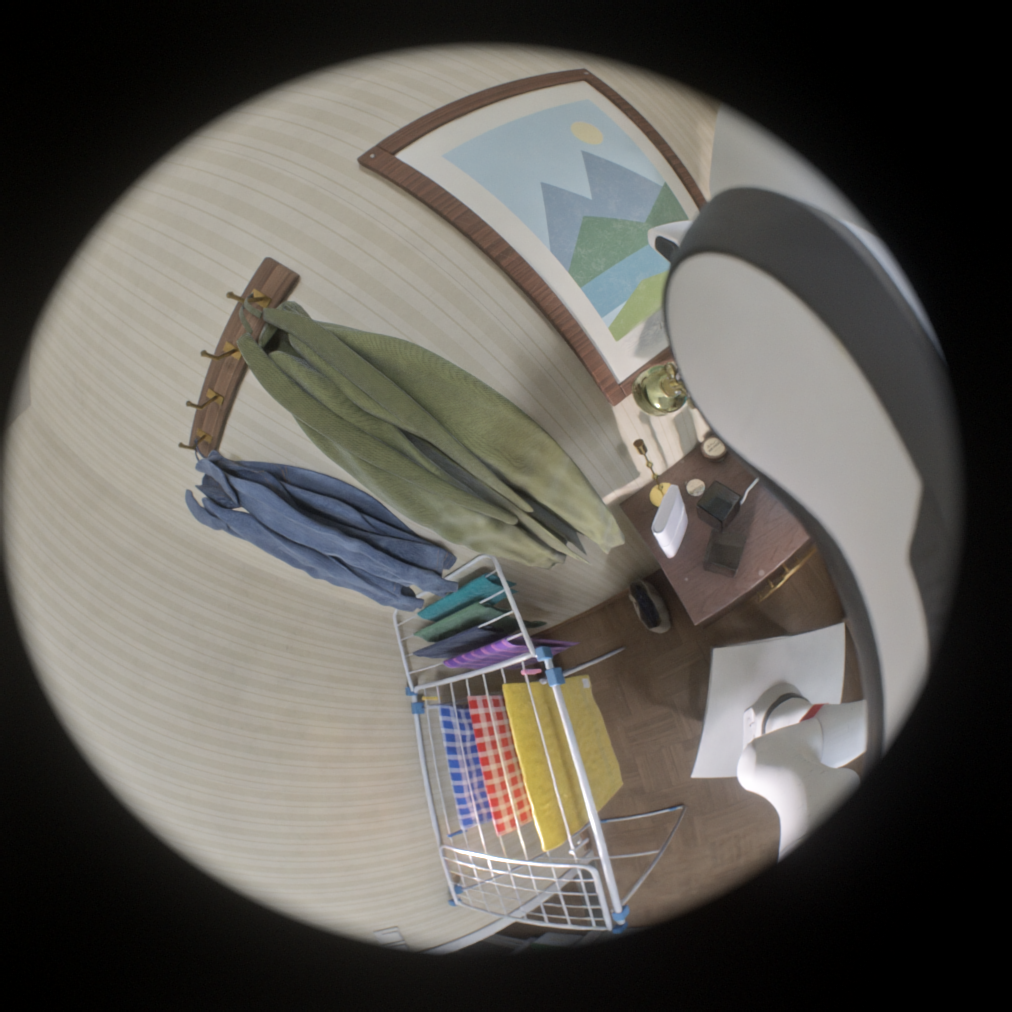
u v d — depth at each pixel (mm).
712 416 65
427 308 333
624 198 201
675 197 178
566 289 326
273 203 142
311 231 202
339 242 229
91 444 217
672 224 102
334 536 410
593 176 176
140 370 215
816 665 235
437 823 410
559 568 924
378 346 235
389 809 387
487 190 201
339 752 462
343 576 486
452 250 274
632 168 151
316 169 122
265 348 250
